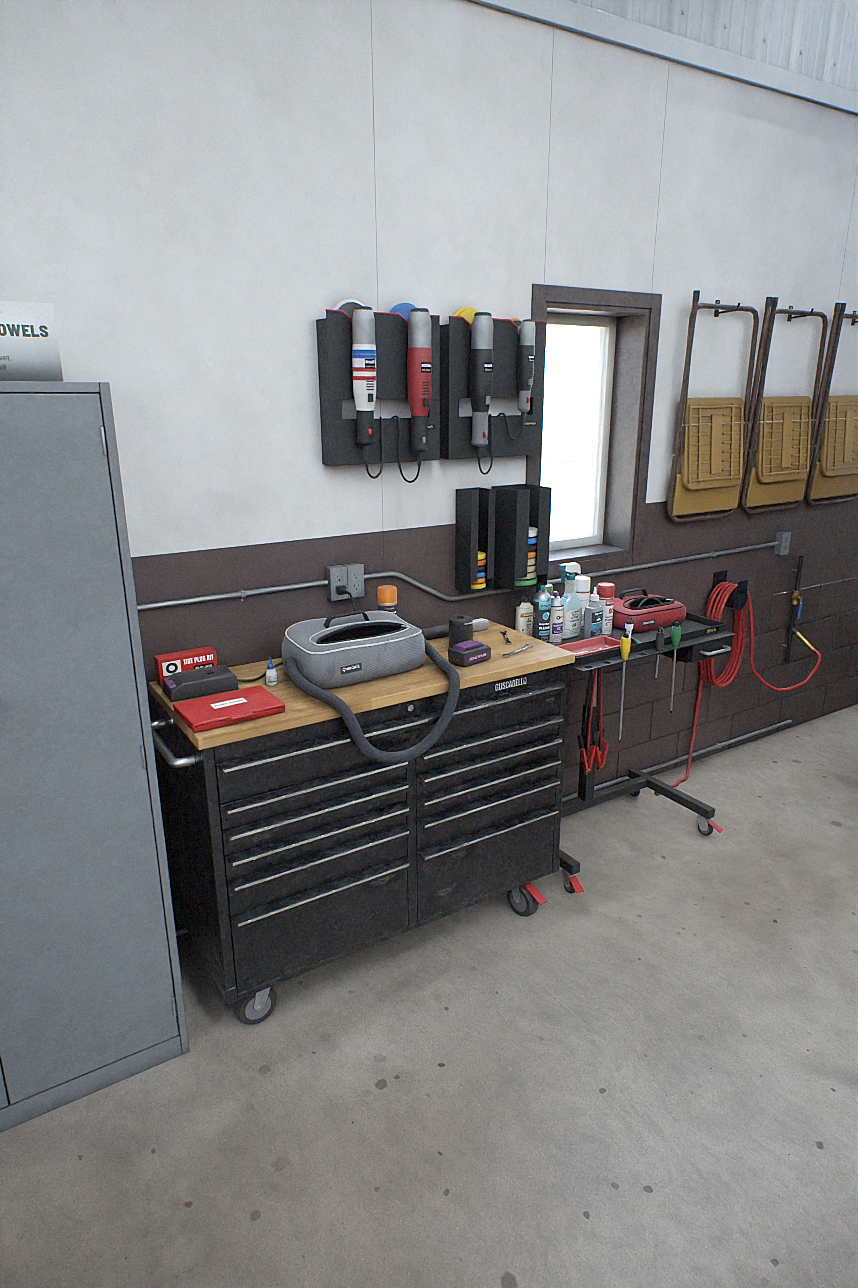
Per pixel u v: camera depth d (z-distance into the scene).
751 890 3.042
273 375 2.427
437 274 2.631
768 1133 2.055
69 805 1.938
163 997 2.215
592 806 3.462
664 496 3.474
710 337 3.375
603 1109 2.122
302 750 2.150
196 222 2.206
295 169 2.309
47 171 1.997
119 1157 1.994
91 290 2.113
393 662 2.409
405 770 2.397
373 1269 1.741
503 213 2.703
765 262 3.435
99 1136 2.050
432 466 2.809
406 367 2.575
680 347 3.297
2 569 1.729
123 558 1.857
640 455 3.325
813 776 3.932
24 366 1.743
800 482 3.874
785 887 3.060
